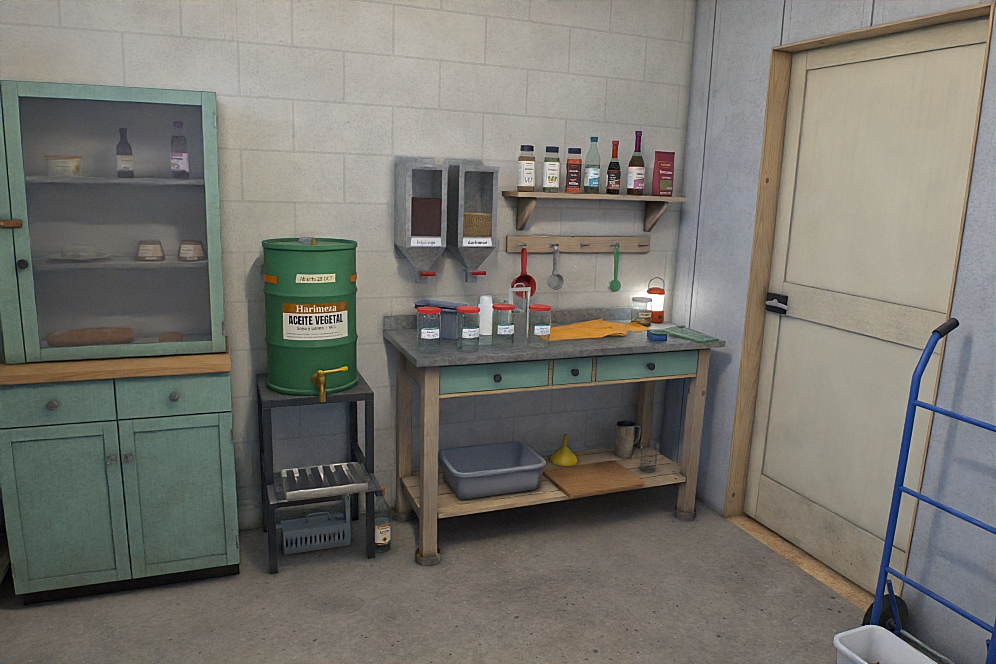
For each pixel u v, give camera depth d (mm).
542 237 3253
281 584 2635
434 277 3124
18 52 2388
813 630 2458
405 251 2903
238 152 2723
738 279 3158
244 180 2752
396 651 2282
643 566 2859
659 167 3256
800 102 2903
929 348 2097
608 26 3190
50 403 2240
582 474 3191
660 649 2337
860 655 2220
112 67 2506
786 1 2804
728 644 2372
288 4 2681
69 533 2372
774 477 3161
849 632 2195
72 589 2471
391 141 2934
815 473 2935
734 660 2289
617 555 2940
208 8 2582
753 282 3088
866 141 2626
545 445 3514
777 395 3124
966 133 2261
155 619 2385
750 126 3038
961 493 2213
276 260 2557
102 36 2474
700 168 3370
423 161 2992
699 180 3381
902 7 2324
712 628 2459
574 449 3584
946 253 2350
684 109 3425
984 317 2122
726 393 3269
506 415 3398
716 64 3223
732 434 3231
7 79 2392
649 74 3316
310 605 2512
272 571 2702
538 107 3144
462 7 2930
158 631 2322
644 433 3591
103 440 2356
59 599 2461
